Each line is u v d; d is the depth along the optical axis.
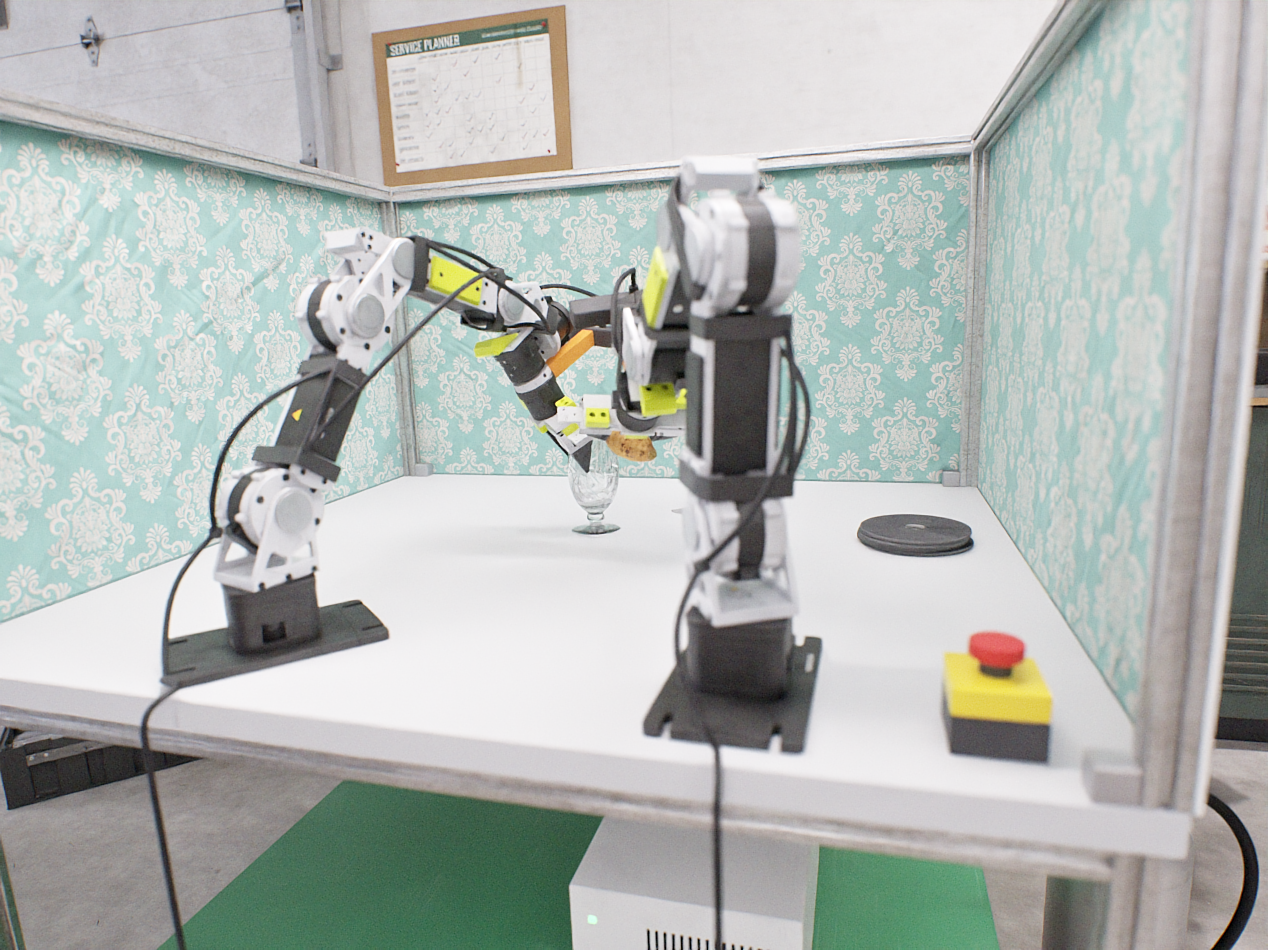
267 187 1.358
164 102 2.915
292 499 0.806
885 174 1.432
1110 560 0.685
